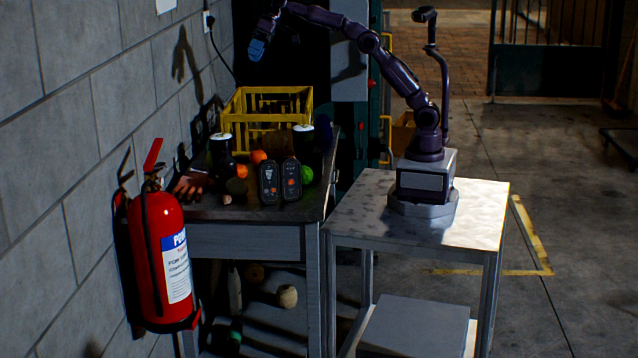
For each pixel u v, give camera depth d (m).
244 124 2.455
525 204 4.015
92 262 1.541
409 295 3.079
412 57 8.129
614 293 3.041
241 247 2.020
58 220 1.364
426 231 2.037
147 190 1.666
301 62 3.036
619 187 4.241
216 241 2.019
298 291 2.772
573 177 4.414
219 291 2.866
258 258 2.030
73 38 1.414
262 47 1.965
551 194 4.152
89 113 1.513
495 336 2.759
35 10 1.239
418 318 2.467
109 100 1.630
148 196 1.665
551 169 4.558
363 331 2.564
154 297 1.694
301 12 2.008
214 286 2.774
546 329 2.793
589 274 3.214
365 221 2.109
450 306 2.538
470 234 2.013
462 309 2.517
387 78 2.056
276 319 2.579
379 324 2.435
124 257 1.749
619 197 4.089
